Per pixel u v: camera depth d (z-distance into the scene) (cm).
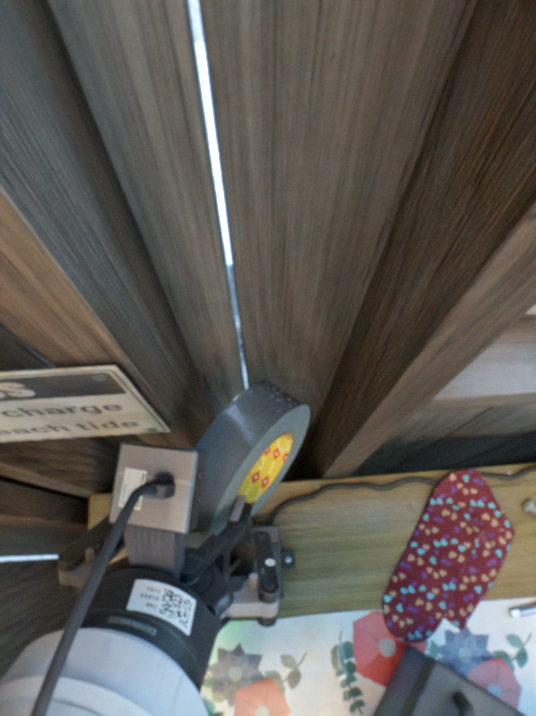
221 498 35.3
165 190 27.1
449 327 24.3
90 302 20.1
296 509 77.0
